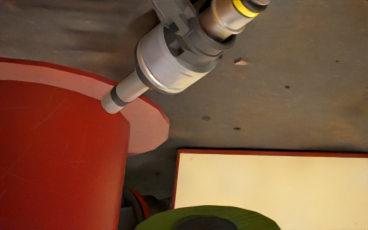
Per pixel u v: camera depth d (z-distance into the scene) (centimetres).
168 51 23.0
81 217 29.4
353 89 28.3
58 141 29.6
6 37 27.0
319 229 33.3
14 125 29.4
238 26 22.2
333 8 23.1
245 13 21.7
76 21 25.5
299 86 28.6
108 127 31.3
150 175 40.6
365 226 33.0
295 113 31.0
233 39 23.1
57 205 28.9
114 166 31.4
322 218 33.5
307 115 31.1
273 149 35.2
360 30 24.2
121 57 27.7
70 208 29.2
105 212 30.5
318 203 33.7
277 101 30.1
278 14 23.8
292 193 34.1
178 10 21.8
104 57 27.8
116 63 28.2
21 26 26.1
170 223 8.0
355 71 26.9
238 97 30.1
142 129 33.7
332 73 27.3
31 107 29.7
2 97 29.8
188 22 22.6
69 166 29.6
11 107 29.6
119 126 32.0
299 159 34.6
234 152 35.3
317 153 34.6
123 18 25.0
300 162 34.5
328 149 34.5
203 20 22.6
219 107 31.2
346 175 33.9
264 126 32.6
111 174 31.1
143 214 39.0
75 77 29.2
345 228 33.1
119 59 27.9
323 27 24.3
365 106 29.7
